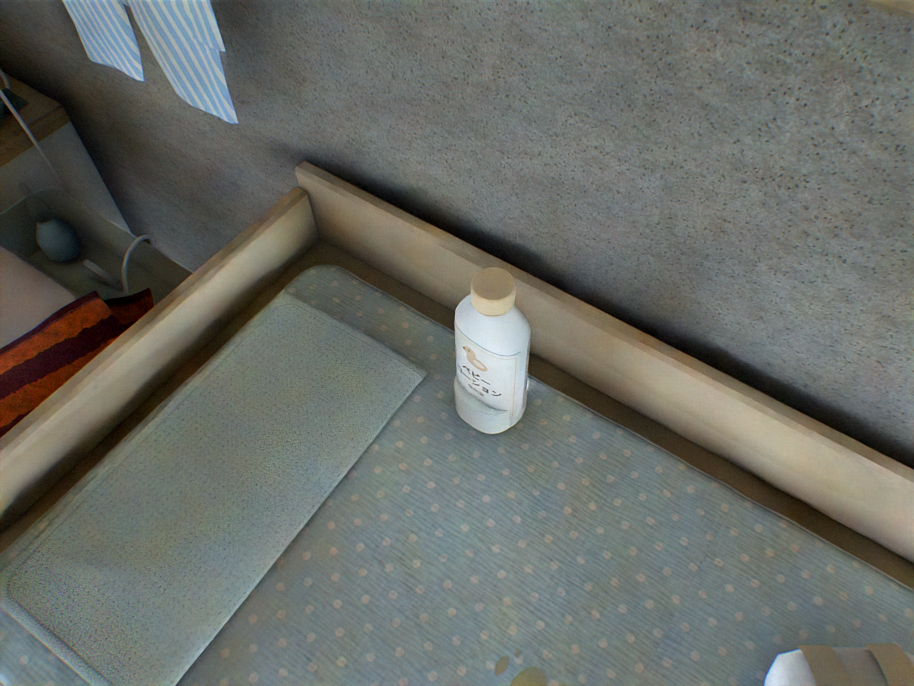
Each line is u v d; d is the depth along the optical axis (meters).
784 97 0.428
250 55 0.712
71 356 0.817
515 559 0.582
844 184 0.444
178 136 0.925
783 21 0.398
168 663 0.533
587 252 0.625
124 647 0.538
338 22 0.607
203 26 0.624
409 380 0.670
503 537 0.594
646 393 0.647
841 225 0.464
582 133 0.537
